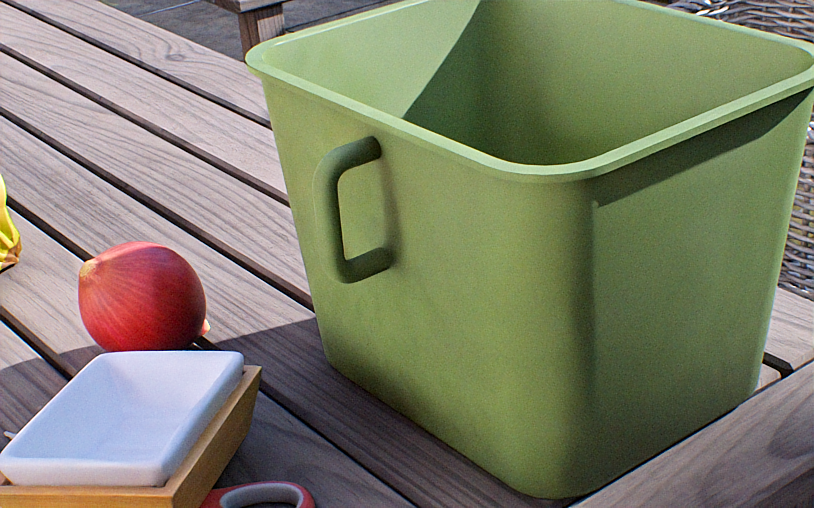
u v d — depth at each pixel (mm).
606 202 566
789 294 821
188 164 1066
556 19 788
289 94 676
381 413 733
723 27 694
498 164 553
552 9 789
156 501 598
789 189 657
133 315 748
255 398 704
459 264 612
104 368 708
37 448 640
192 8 4055
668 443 679
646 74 743
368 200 655
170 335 763
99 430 684
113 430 688
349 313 723
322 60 739
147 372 705
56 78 1286
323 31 734
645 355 633
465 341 636
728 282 655
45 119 1177
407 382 701
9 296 883
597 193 560
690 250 622
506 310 597
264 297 860
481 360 631
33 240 955
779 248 674
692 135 576
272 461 697
